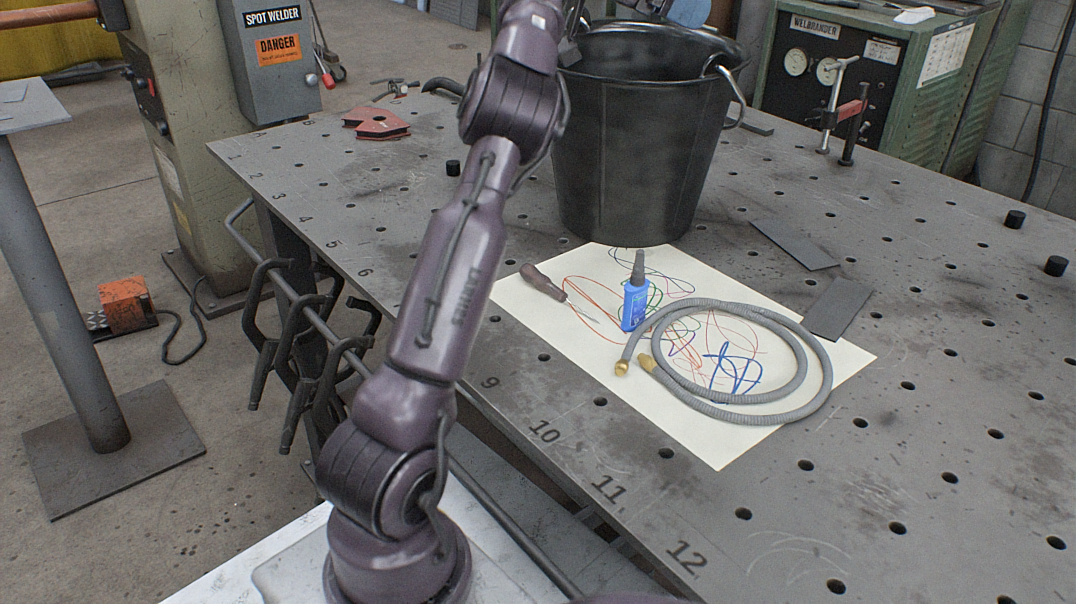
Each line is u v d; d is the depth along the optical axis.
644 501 0.717
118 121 3.798
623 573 0.878
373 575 0.579
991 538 0.686
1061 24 2.835
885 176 1.333
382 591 0.591
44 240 1.594
